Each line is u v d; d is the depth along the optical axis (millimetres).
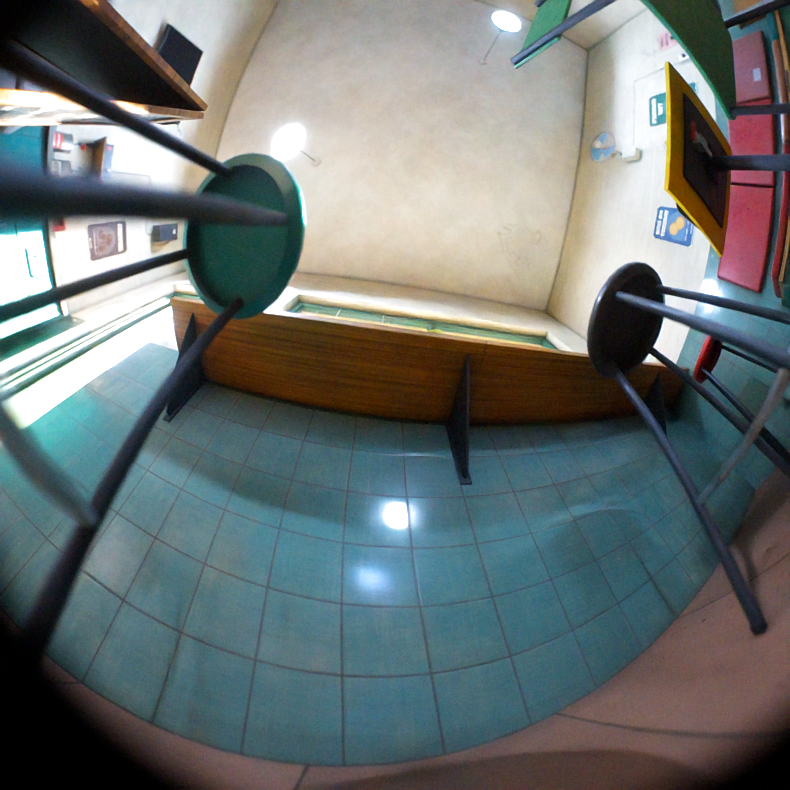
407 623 236
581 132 2253
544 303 3095
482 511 544
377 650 169
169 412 420
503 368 824
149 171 767
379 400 795
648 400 1073
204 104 264
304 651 125
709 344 660
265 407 676
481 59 1718
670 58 649
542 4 248
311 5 898
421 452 714
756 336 638
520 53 328
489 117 2113
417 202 2424
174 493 255
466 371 761
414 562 378
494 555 418
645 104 1174
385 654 165
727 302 282
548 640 197
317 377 730
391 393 792
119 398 320
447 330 2084
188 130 981
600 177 2081
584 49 1613
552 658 156
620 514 516
